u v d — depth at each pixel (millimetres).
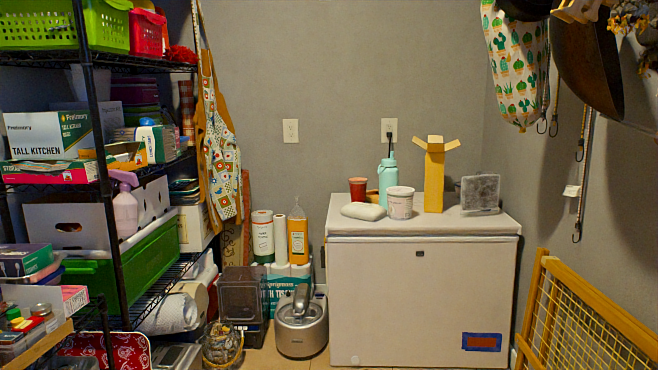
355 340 1860
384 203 1920
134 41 1538
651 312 1008
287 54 2213
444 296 1789
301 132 2305
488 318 1803
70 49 1222
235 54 2226
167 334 1889
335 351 1877
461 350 1845
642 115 1029
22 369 982
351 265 1777
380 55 2191
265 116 2295
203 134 2054
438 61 2184
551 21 914
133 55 1558
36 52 1297
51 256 1254
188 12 2189
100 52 1289
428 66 2192
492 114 2103
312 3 2148
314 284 2506
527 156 1692
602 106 880
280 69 2233
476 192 1772
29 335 1017
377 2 2132
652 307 1004
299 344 1915
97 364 1278
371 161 2324
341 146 2312
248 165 2364
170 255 1891
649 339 948
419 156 2304
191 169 2386
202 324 1980
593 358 1251
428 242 1736
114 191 1917
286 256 2275
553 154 1476
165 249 1838
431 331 1831
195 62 1998
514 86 1223
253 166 2364
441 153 1818
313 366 1909
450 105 2232
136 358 1438
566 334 1404
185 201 1999
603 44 1084
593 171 1236
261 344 2034
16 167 1308
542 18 1140
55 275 1248
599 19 1073
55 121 1363
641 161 1034
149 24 1608
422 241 1737
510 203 1878
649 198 1008
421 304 1803
